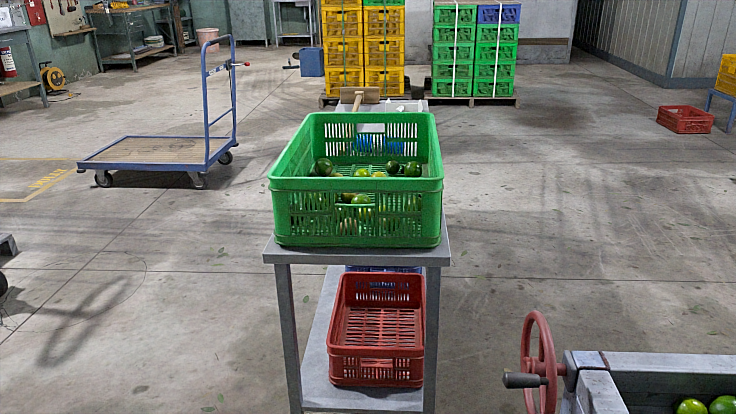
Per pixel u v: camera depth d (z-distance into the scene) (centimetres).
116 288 250.0
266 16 1007.1
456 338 211.4
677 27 588.9
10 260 276.7
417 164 162.4
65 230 307.8
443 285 246.7
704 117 446.7
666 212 313.6
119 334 218.1
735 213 310.5
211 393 186.6
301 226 126.9
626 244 279.0
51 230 308.2
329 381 160.5
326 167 166.5
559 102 567.5
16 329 223.0
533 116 517.4
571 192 343.8
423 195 121.2
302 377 162.3
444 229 137.5
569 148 425.7
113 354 206.8
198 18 1045.2
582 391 87.9
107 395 186.7
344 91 264.2
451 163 399.0
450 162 401.0
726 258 263.9
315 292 243.5
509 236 289.9
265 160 413.9
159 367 199.4
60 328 222.6
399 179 119.4
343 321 185.0
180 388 189.1
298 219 126.2
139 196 352.4
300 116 535.5
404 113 173.4
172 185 369.3
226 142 388.3
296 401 150.2
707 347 203.5
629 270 255.4
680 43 596.6
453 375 192.4
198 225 310.3
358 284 190.0
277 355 204.3
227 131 490.8
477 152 421.2
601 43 817.5
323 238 127.7
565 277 250.9
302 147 161.7
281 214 125.8
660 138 444.4
